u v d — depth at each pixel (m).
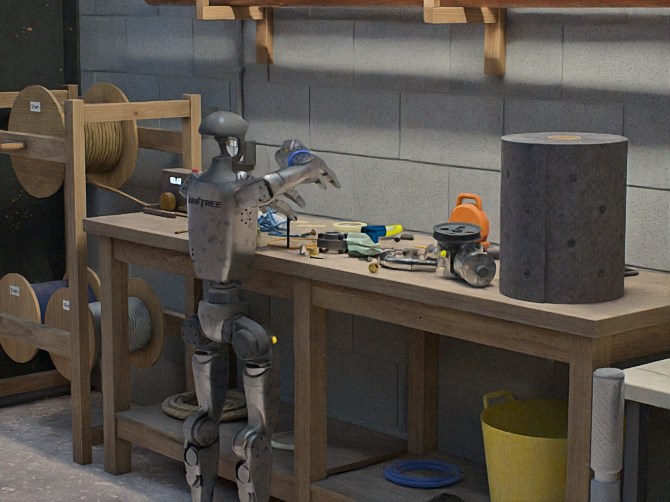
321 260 4.396
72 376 5.431
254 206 4.334
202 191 4.400
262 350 4.403
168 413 5.210
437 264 4.216
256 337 4.387
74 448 5.472
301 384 4.494
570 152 3.700
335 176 4.685
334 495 4.439
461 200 4.589
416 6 4.573
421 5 4.550
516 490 4.010
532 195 3.744
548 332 3.763
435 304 3.978
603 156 3.721
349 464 4.713
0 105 6.005
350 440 4.963
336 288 4.349
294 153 4.464
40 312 5.809
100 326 5.617
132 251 5.120
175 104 5.535
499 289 3.913
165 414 5.271
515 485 4.008
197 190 4.416
